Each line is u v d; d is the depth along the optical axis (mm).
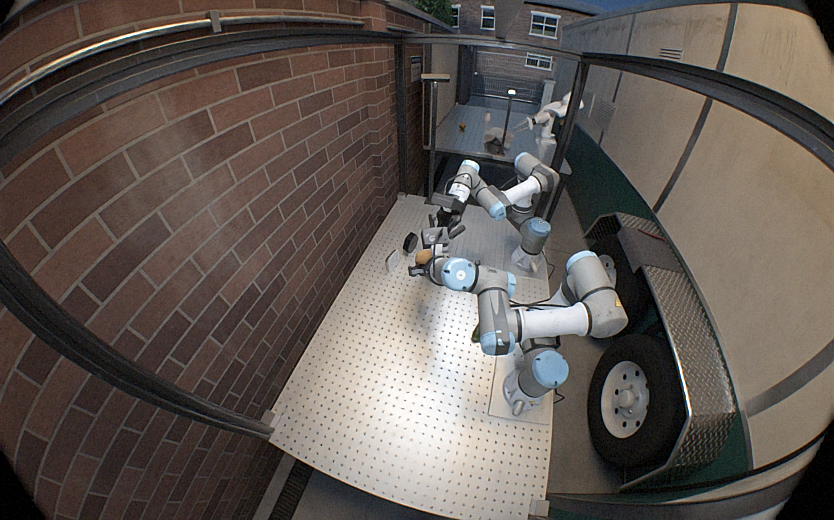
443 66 2022
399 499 423
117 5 162
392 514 762
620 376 950
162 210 399
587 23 2109
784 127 73
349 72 976
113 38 183
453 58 2386
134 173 321
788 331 234
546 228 846
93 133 222
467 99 6629
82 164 216
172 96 354
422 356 724
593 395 1038
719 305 587
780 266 317
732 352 457
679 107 896
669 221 1010
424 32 1336
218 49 257
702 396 431
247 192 637
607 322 334
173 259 442
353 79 1023
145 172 344
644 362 756
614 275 1276
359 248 1515
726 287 567
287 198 815
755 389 296
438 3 3240
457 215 743
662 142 1085
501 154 1728
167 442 381
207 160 487
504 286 456
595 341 1374
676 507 182
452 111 2750
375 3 911
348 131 1106
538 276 935
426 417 585
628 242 1042
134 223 339
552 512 574
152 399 225
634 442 614
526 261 933
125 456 252
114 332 298
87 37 142
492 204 733
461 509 399
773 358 266
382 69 1178
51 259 176
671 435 491
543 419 542
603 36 1766
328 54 806
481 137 2039
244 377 700
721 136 616
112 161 272
